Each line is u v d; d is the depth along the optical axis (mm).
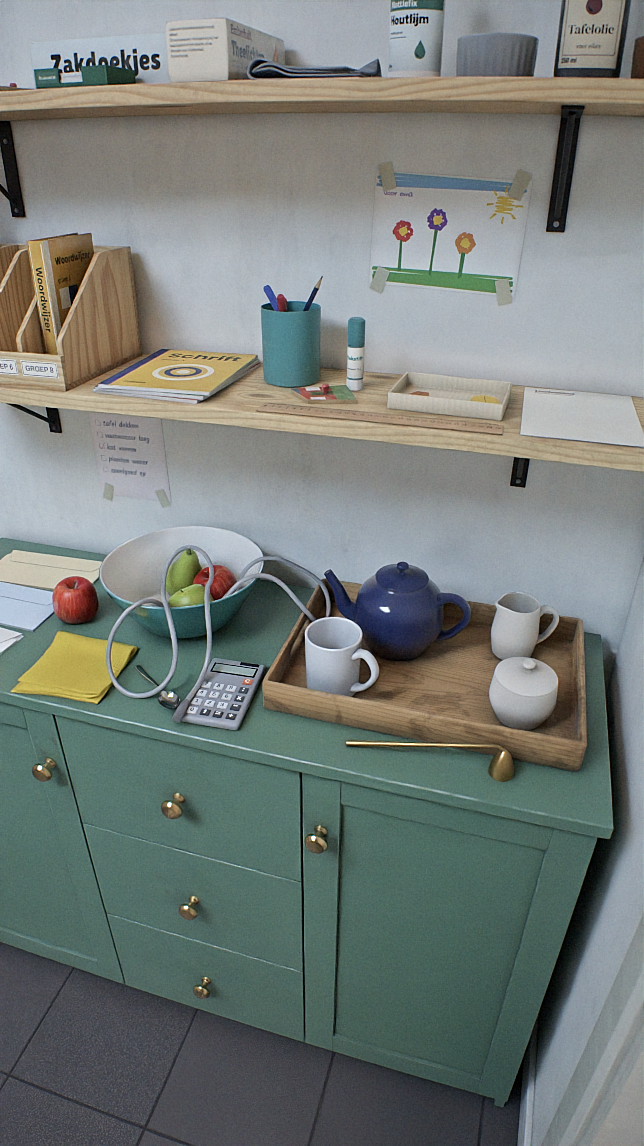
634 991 700
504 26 837
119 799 1115
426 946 1093
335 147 957
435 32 770
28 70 1015
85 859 1234
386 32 874
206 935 1245
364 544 1254
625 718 1057
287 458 1213
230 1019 1448
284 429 919
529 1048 1328
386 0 857
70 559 1381
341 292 1052
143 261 1113
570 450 828
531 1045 1327
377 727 978
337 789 961
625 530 1107
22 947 1491
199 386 966
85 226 1111
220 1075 1353
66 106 827
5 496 1436
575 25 725
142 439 1275
